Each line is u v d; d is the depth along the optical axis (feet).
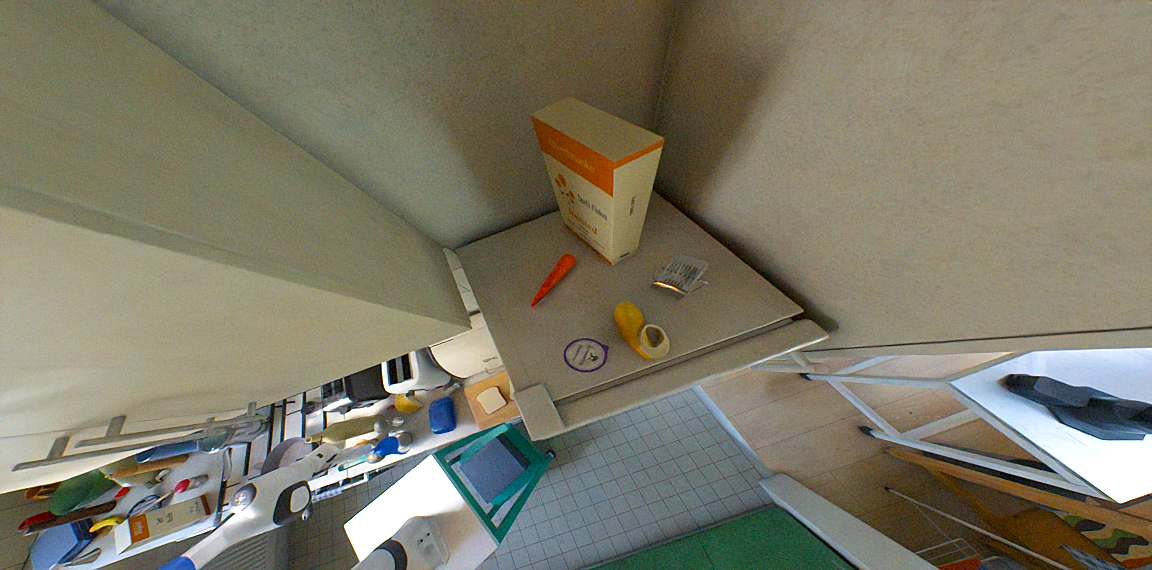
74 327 0.564
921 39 0.596
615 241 1.292
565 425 1.242
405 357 2.972
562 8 0.920
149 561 3.971
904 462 4.127
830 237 1.029
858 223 0.917
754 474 4.413
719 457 4.611
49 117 0.433
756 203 1.237
